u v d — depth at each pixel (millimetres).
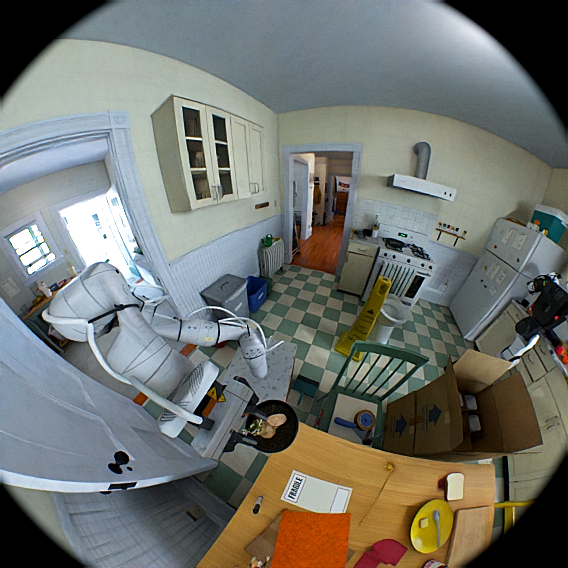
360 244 1686
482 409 350
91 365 1199
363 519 165
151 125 550
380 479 265
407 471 255
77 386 407
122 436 367
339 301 2136
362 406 697
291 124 1561
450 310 1701
